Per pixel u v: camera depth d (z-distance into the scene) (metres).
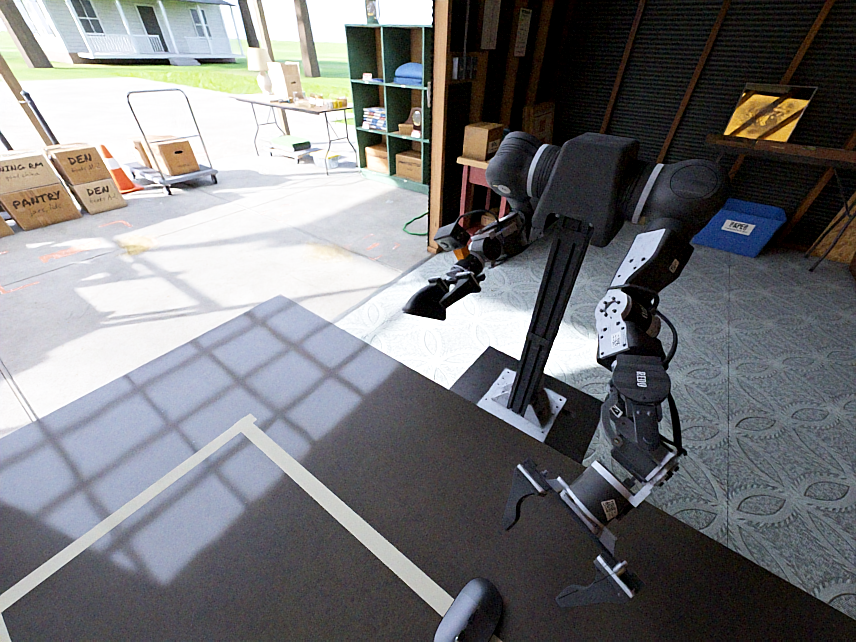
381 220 3.341
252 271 2.543
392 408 0.690
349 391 0.720
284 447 0.617
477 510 0.543
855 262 2.759
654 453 0.386
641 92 3.214
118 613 0.434
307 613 0.440
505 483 0.578
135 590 0.453
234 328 0.865
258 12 4.534
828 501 1.348
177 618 0.432
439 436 0.644
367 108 3.905
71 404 0.674
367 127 3.915
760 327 2.201
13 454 0.592
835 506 1.333
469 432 0.652
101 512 0.525
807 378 1.862
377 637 0.424
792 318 2.287
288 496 0.551
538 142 0.653
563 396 1.118
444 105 2.174
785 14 2.533
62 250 2.699
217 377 0.739
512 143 0.655
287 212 3.423
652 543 0.514
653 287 0.544
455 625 0.419
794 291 2.553
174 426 0.643
